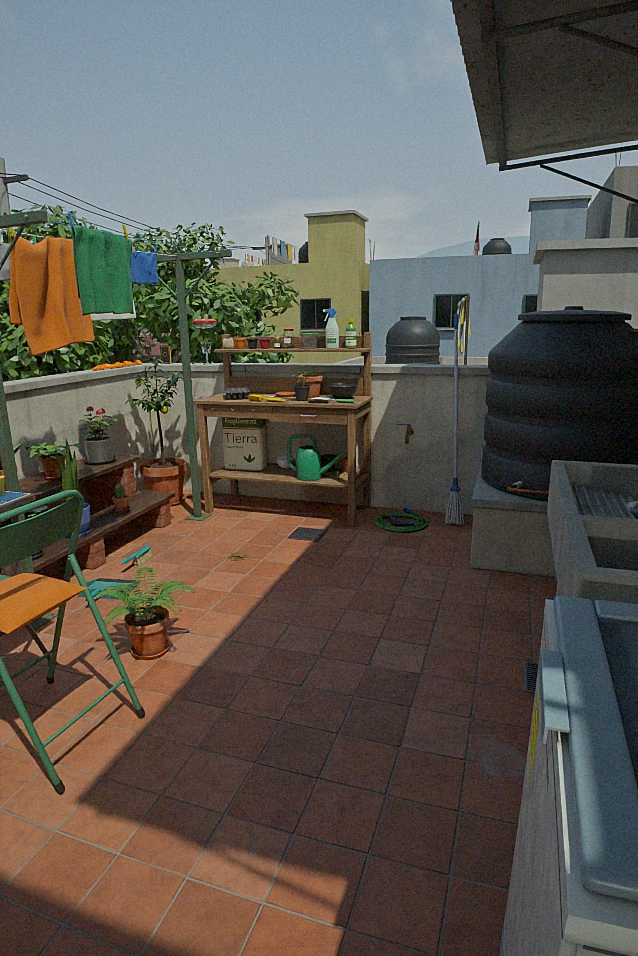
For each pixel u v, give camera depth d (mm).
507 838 1457
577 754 571
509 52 1922
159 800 1605
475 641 2384
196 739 1848
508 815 1527
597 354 2644
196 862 1412
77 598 2824
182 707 2007
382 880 1354
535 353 2766
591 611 851
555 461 1743
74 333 2720
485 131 2778
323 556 3282
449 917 1257
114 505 3616
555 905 499
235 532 3680
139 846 1455
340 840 1468
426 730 1870
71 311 2688
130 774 1700
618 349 2661
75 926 1243
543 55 1956
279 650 2354
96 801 1599
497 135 2703
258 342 4056
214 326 5807
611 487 1700
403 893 1319
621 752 569
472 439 3770
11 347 4492
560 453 2793
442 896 1307
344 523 3801
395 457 3975
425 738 1833
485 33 1669
